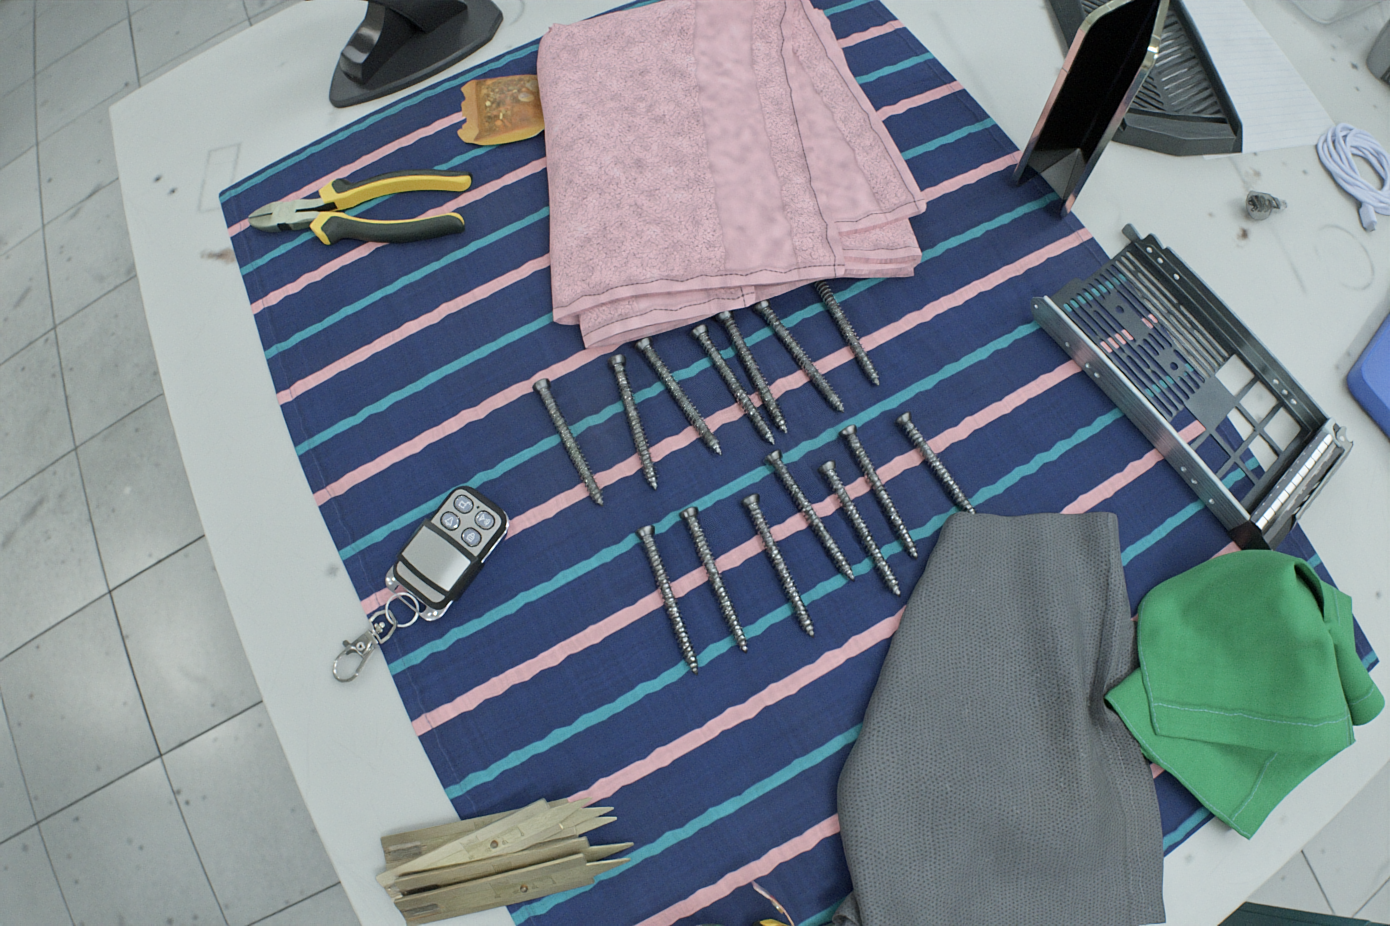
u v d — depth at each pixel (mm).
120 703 1192
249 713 1196
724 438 482
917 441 475
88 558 1269
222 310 512
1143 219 539
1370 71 608
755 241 487
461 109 562
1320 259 534
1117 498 472
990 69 581
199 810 1144
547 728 431
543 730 430
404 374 495
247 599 451
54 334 1412
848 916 382
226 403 490
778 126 525
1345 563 461
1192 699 420
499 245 524
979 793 400
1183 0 621
